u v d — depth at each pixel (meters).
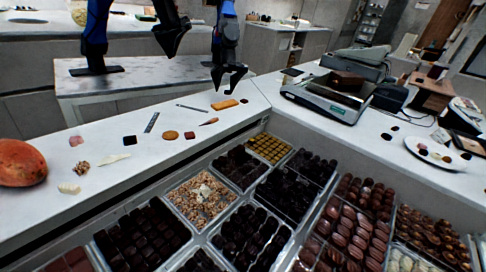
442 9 3.147
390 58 2.588
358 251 0.466
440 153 0.761
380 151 0.718
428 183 0.631
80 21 1.375
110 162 0.487
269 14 4.356
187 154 0.591
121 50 1.582
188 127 0.667
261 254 0.470
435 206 0.640
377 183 0.694
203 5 2.640
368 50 1.452
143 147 0.556
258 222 0.536
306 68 1.546
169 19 0.586
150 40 1.720
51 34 1.279
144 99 1.915
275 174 0.669
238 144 0.842
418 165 0.680
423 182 0.638
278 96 1.001
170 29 0.597
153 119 0.674
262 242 0.493
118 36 1.566
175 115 0.716
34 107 1.333
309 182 0.701
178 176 0.628
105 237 0.462
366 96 0.821
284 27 3.572
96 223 0.469
